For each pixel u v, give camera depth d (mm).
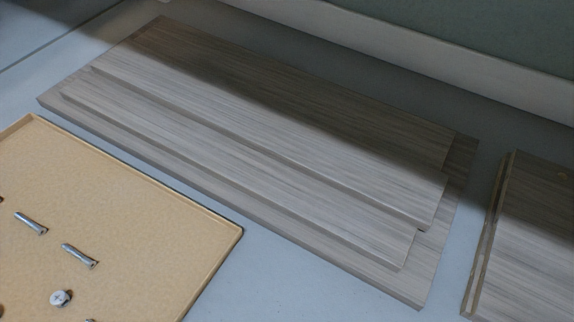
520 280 393
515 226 433
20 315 381
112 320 381
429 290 397
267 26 716
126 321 381
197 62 589
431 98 609
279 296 404
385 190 435
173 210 460
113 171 493
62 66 621
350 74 638
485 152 542
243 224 456
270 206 450
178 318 374
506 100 600
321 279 418
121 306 389
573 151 550
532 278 395
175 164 485
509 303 378
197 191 482
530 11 506
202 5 752
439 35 591
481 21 545
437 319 396
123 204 463
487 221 465
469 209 482
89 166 496
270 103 516
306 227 436
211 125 497
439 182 445
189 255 426
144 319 382
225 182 468
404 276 405
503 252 412
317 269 425
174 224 449
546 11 497
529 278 395
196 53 603
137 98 534
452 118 582
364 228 421
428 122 528
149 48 580
